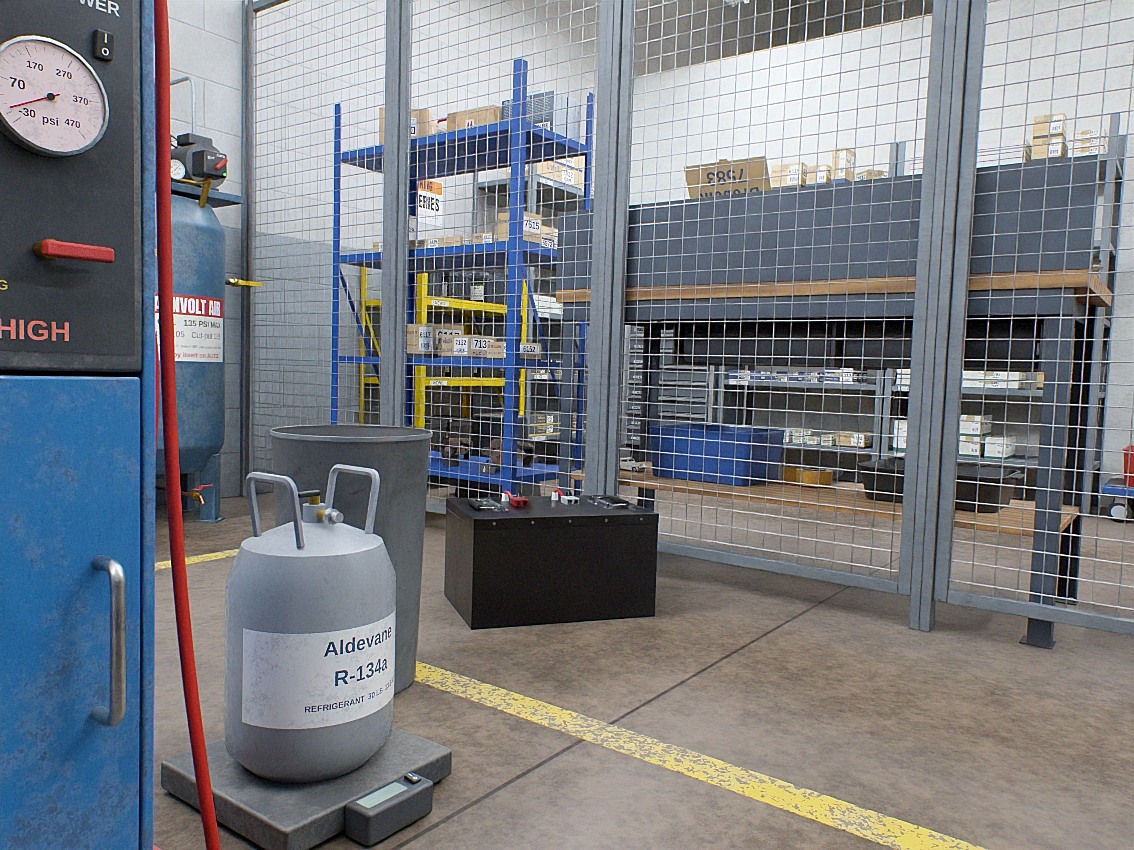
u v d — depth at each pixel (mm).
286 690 1142
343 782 1188
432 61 4733
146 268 737
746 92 5559
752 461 2439
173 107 3576
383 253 3316
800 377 5003
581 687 1700
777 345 2530
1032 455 4647
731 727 1532
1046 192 2016
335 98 4227
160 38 804
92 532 714
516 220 2979
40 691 690
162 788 1258
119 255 717
